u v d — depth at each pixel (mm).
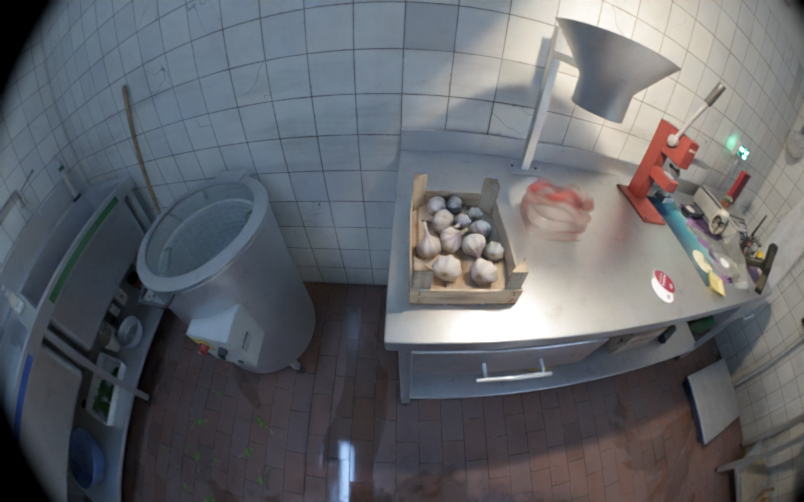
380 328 1372
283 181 1003
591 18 536
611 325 498
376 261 1394
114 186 737
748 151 670
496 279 523
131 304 1031
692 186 965
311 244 1287
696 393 973
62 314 384
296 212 1130
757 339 862
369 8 562
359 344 1302
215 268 566
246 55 608
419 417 1082
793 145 476
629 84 343
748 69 418
